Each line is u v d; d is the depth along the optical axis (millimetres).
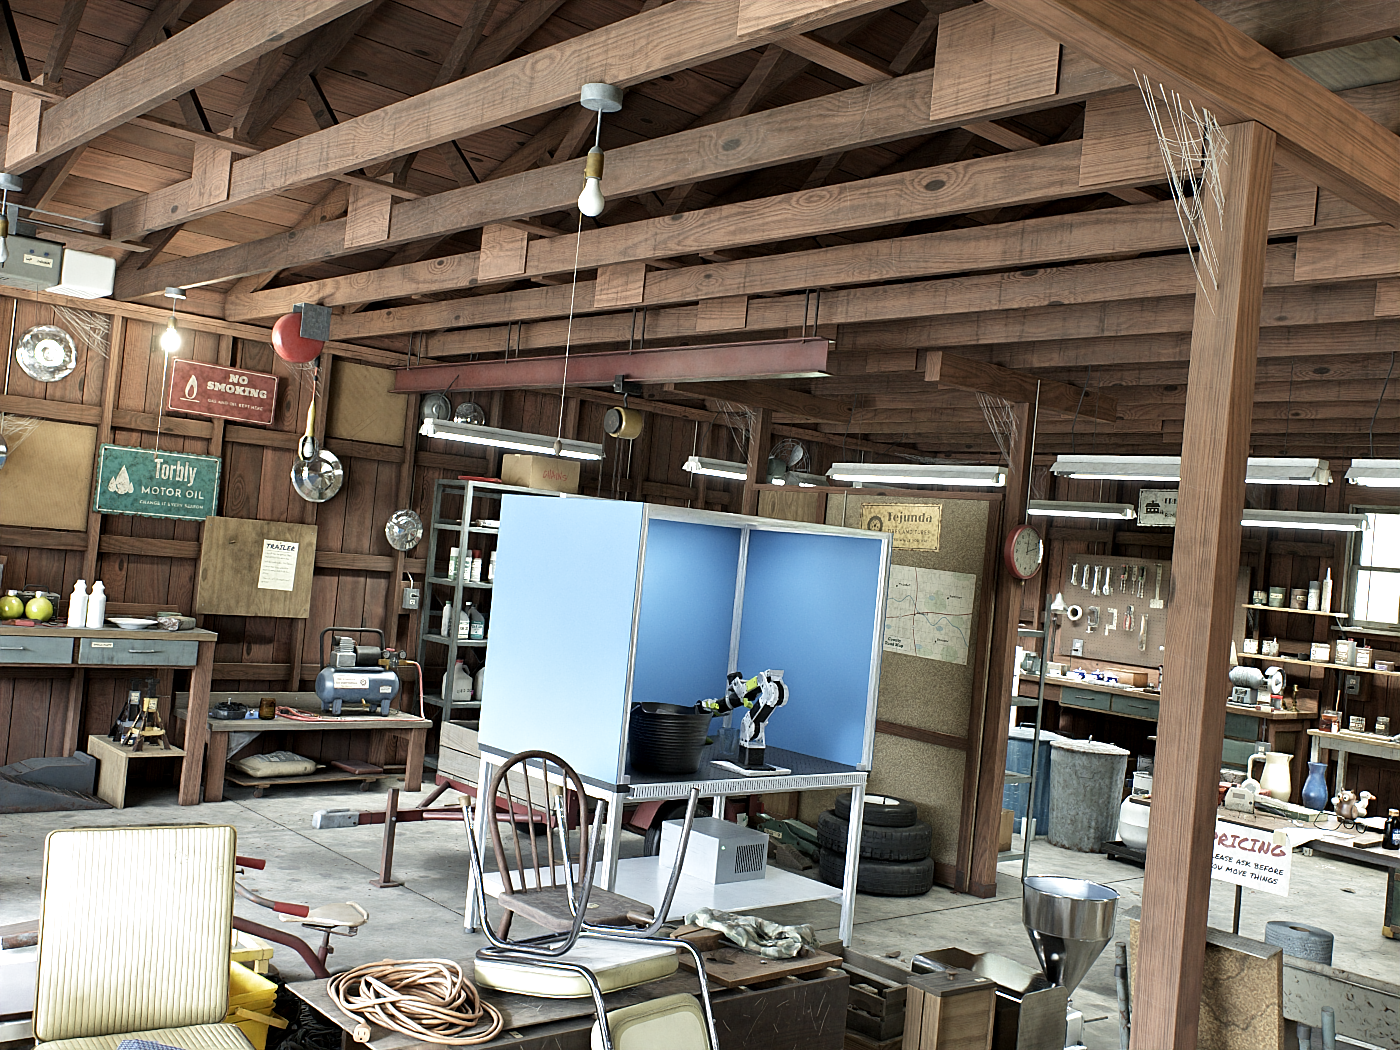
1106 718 10486
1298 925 5497
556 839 7135
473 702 8466
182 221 5058
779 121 3544
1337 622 9205
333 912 3963
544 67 3280
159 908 2951
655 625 5959
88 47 5591
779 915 6051
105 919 2889
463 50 4794
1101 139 3514
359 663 7999
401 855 6477
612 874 4756
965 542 6985
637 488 9711
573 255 5243
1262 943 2503
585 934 3644
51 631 6596
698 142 3782
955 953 4700
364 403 8373
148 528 7557
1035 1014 4345
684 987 3541
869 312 5725
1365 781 9070
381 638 8172
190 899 2989
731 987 3574
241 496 7898
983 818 6775
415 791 8037
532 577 5196
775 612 6106
